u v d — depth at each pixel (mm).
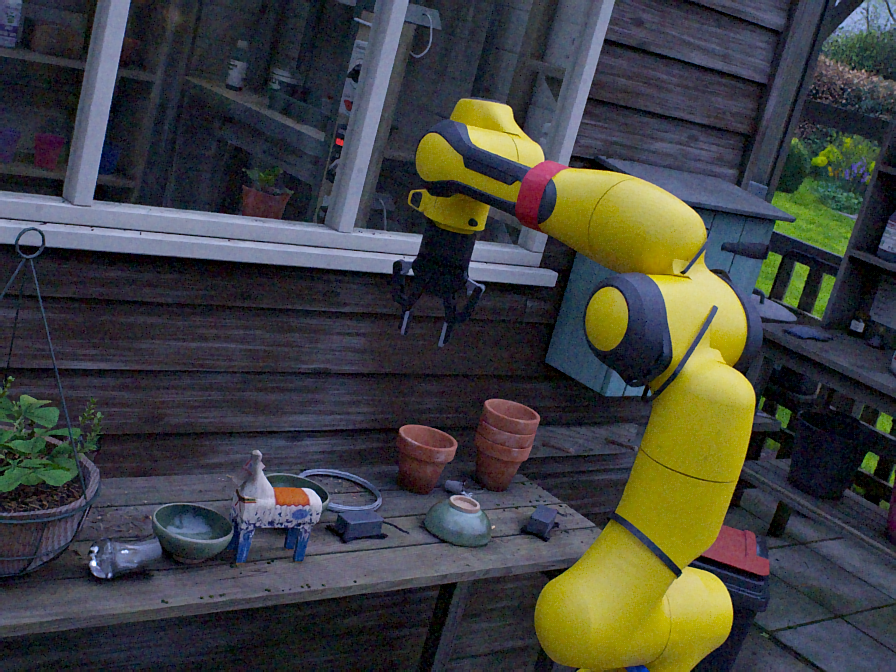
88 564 1662
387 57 2010
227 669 2320
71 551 1683
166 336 1968
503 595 2731
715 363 1269
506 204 1447
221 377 2067
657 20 2358
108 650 2129
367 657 2540
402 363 2289
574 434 2636
